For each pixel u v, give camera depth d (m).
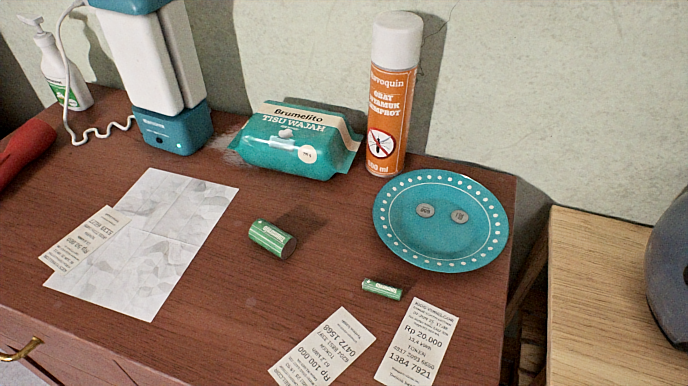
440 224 0.607
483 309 0.517
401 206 0.626
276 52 0.696
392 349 0.481
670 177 0.605
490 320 0.507
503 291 0.534
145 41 0.572
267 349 0.483
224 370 0.467
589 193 0.671
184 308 0.520
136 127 0.780
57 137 0.762
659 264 0.500
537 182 0.692
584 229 0.658
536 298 0.839
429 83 0.639
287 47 0.682
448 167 0.698
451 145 0.702
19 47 0.918
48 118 0.804
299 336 0.494
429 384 0.454
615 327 0.543
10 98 1.072
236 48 0.718
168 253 0.578
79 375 0.714
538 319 0.807
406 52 0.529
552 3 0.508
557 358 0.515
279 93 0.754
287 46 0.681
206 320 0.509
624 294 0.576
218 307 0.521
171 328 0.502
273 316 0.512
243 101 0.797
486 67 0.591
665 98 0.535
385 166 0.665
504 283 0.542
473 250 0.563
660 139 0.573
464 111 0.651
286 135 0.644
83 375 0.698
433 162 0.706
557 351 0.521
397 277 0.550
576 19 0.510
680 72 0.509
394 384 0.454
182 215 0.627
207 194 0.657
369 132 0.642
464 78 0.614
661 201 0.636
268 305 0.523
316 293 0.534
